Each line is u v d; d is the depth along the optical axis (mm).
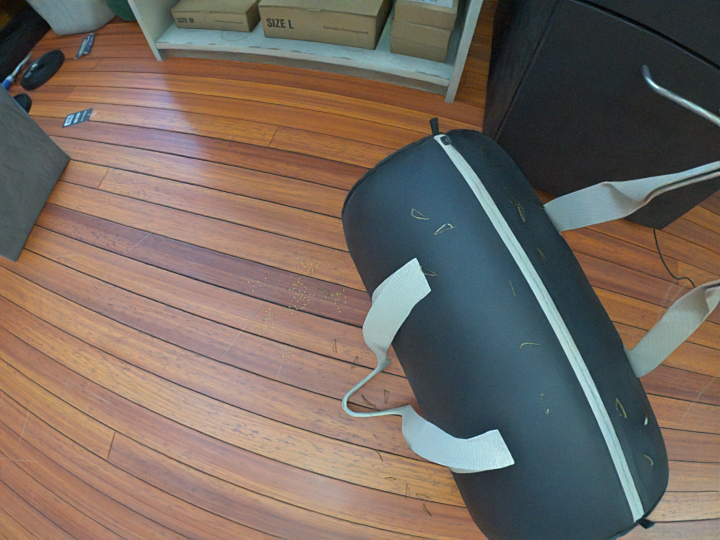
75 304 551
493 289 322
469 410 324
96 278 572
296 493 461
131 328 540
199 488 457
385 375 524
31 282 564
